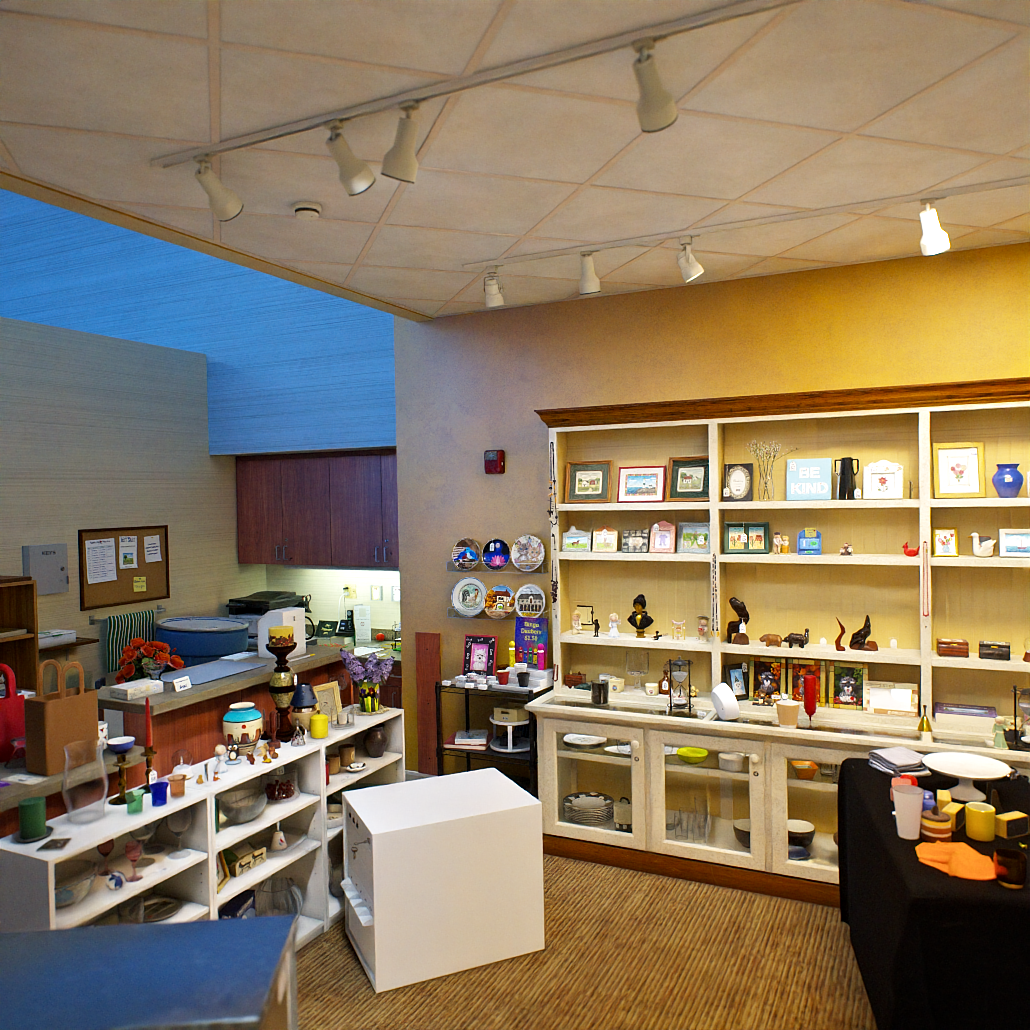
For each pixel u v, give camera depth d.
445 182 2.912
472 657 4.924
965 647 3.762
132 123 2.410
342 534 6.181
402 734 4.158
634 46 1.982
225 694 3.815
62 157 2.637
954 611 3.907
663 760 4.081
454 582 5.086
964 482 3.803
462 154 2.675
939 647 3.798
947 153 2.744
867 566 4.064
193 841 3.066
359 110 2.324
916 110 2.425
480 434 4.979
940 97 2.347
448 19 1.915
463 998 3.121
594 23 1.943
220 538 6.496
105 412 5.594
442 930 3.265
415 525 5.195
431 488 5.137
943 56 2.123
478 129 2.494
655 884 3.996
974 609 3.871
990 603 3.842
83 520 5.442
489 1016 3.010
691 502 4.254
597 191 3.027
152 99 2.268
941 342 3.908
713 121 2.472
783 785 3.831
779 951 3.396
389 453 6.007
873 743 3.623
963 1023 2.287
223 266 6.280
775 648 4.077
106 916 2.985
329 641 6.445
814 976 3.218
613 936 3.536
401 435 5.221
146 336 6.652
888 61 2.143
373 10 1.874
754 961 3.328
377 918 3.159
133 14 1.871
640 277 4.255
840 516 4.111
